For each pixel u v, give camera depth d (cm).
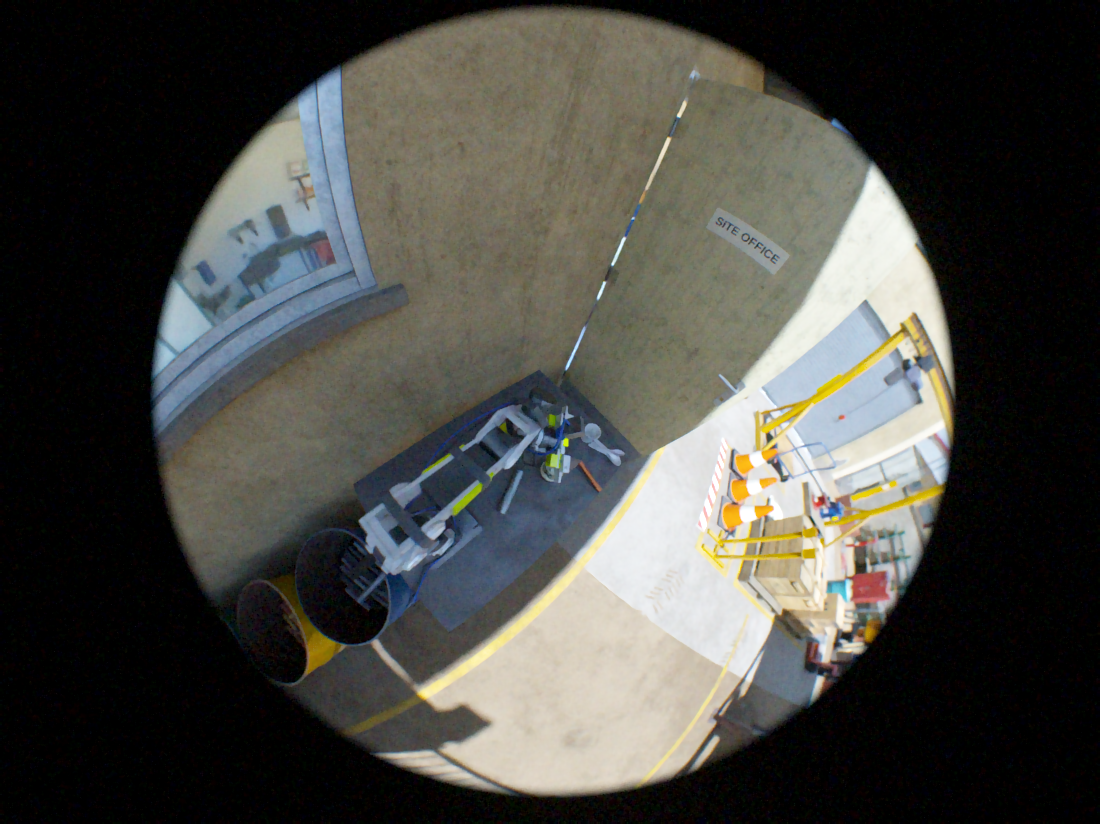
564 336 104.2
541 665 56.5
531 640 66.0
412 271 30.1
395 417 54.8
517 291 56.5
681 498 139.1
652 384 97.7
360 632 26.1
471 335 57.0
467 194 24.8
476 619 67.6
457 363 61.4
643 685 48.2
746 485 140.1
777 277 35.3
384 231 20.4
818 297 27.2
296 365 21.2
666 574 100.8
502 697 38.9
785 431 168.3
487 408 77.6
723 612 81.4
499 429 34.6
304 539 41.2
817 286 26.0
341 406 35.6
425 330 43.3
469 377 71.7
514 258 45.7
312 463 34.5
